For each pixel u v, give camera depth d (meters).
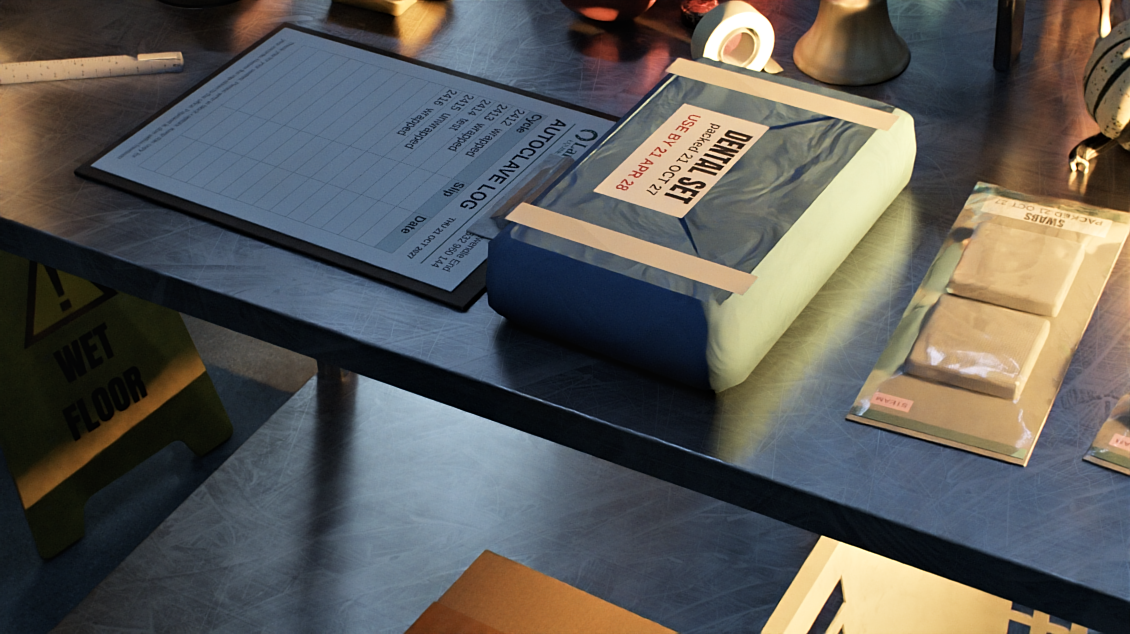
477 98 1.346
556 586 1.677
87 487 2.332
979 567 0.991
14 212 1.272
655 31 1.415
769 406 1.077
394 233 1.222
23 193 1.289
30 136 1.346
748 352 1.073
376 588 1.967
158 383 2.380
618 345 1.094
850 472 1.031
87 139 1.339
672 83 1.239
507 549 2.002
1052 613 0.983
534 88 1.361
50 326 2.262
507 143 1.298
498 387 1.105
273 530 2.043
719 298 1.058
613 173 1.157
